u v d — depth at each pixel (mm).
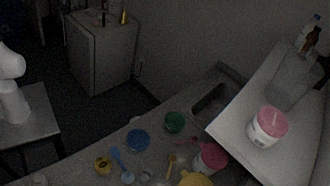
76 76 2346
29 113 959
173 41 1620
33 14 2883
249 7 951
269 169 271
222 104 1212
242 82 1122
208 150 678
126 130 909
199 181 577
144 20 1865
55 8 3681
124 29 1852
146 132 826
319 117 345
